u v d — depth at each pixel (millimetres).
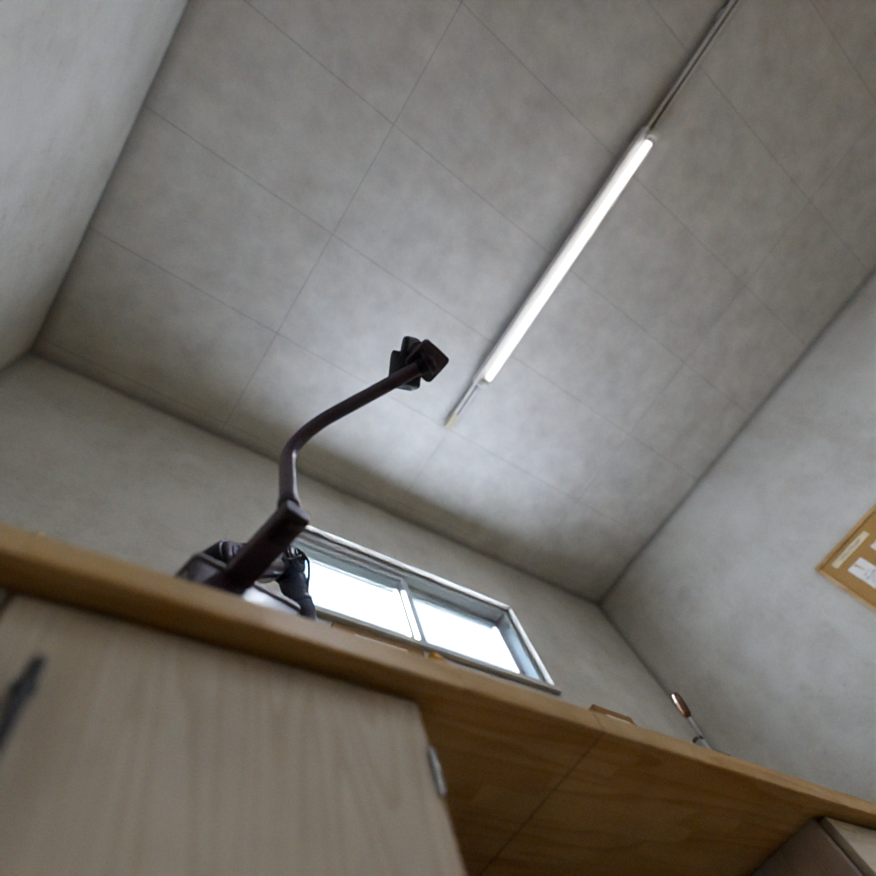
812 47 2334
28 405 1749
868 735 2105
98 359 2114
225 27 1812
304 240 2127
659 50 2182
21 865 308
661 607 3038
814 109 2448
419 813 493
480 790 733
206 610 512
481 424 2663
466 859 791
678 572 3046
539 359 2599
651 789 843
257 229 2071
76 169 1556
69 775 359
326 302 2242
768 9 2227
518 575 3026
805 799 990
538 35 2052
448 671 656
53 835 328
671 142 2342
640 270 2546
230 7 1795
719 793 902
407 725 581
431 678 625
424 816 493
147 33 1559
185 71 1831
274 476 2324
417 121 2062
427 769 544
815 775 2182
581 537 3135
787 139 2472
